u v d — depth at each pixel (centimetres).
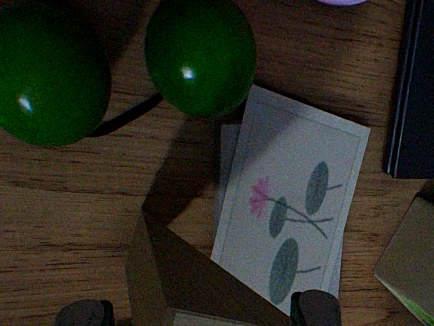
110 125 35.8
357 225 49.8
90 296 38.4
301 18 41.4
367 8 44.3
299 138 42.9
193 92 33.3
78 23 29.8
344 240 49.4
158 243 33.1
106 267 38.5
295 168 43.5
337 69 44.3
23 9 28.3
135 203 38.4
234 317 27.8
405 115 46.7
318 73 43.5
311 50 42.6
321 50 43.1
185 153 39.3
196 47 32.3
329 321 16.4
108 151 36.5
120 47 35.2
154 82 33.8
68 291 37.5
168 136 38.4
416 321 57.6
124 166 37.3
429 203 51.3
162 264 30.2
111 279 38.9
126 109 36.4
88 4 33.6
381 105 47.7
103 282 38.6
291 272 46.0
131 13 35.0
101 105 30.9
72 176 35.7
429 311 47.0
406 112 46.7
